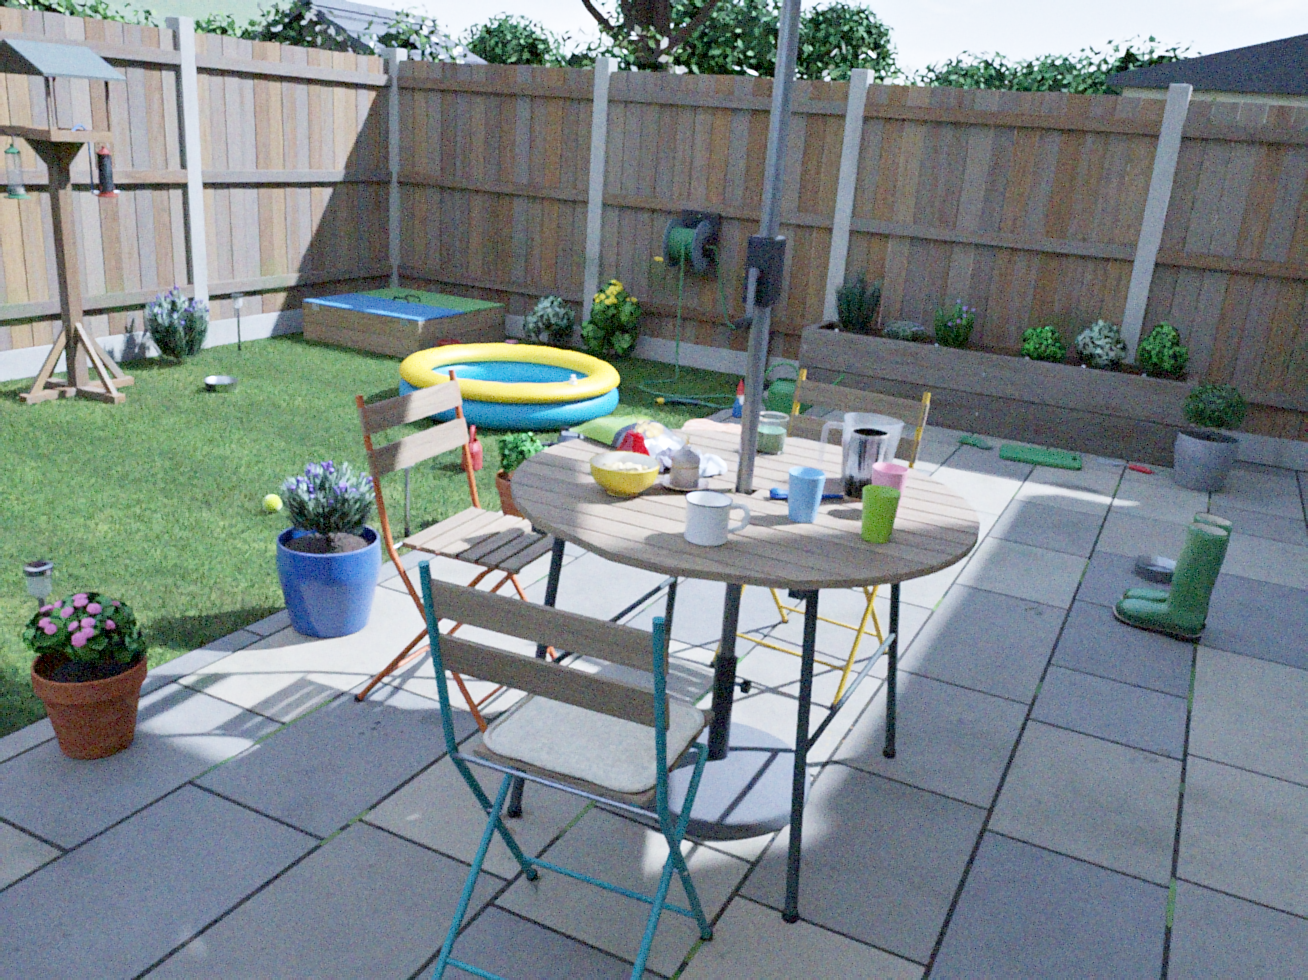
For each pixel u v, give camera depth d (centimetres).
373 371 651.6
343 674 300.5
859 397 317.2
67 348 547.4
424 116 775.0
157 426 507.4
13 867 217.0
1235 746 297.7
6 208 552.9
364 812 242.0
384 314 691.2
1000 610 375.6
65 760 252.7
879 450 234.3
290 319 738.5
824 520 225.0
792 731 288.6
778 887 227.9
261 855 225.8
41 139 500.5
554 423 547.4
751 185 680.6
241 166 677.5
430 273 802.0
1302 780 283.3
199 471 455.1
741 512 226.1
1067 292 614.3
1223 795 273.7
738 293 702.0
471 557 263.4
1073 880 237.2
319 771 255.8
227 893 214.3
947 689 317.6
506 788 199.8
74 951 197.0
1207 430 545.8
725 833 241.5
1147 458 573.9
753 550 205.8
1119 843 251.3
